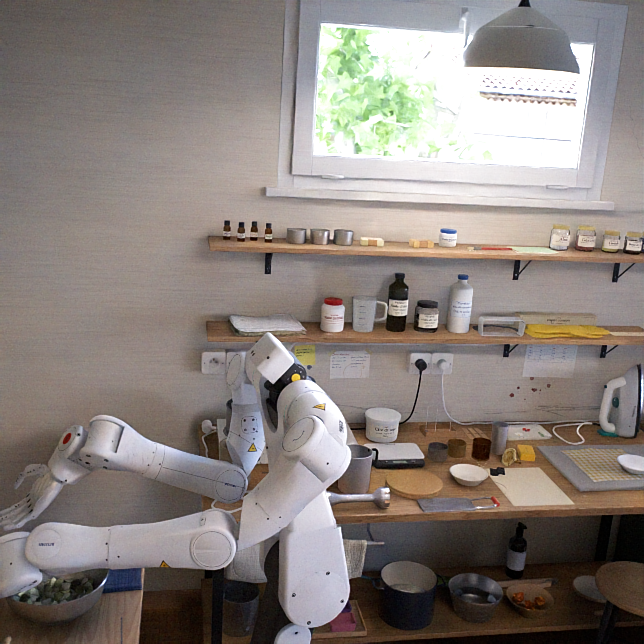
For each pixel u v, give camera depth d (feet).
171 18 8.283
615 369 10.297
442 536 10.521
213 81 8.518
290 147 8.843
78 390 9.161
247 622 8.699
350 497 7.632
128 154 8.568
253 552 7.307
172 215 8.818
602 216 9.699
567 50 6.954
